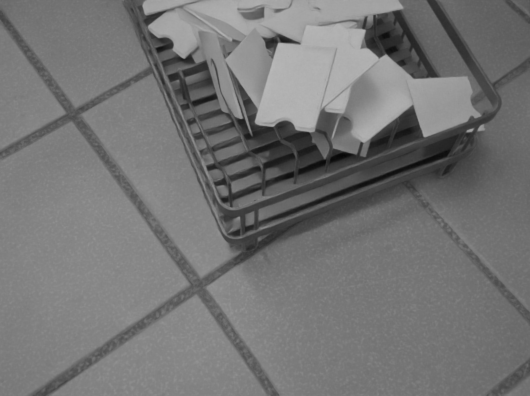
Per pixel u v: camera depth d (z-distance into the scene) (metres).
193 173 0.763
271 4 0.778
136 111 0.794
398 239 0.734
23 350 0.686
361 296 0.709
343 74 0.660
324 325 0.697
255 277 0.716
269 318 0.699
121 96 0.801
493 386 0.676
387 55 0.753
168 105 0.731
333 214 0.744
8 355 0.684
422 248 0.730
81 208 0.746
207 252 0.727
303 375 0.677
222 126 0.772
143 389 0.672
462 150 0.713
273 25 0.739
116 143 0.777
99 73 0.813
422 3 0.854
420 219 0.743
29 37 0.831
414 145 0.636
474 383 0.676
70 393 0.671
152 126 0.786
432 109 0.693
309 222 0.741
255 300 0.706
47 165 0.765
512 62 0.821
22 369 0.679
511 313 0.704
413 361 0.684
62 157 0.770
